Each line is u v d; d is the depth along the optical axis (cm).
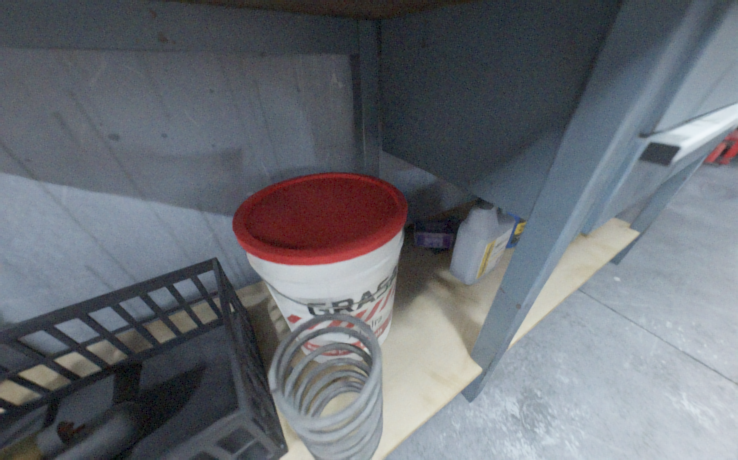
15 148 40.8
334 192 49.6
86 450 38.4
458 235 71.1
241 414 30.6
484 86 38.8
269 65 53.7
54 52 38.3
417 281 77.6
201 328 60.5
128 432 41.4
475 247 67.6
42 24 32.6
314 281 36.4
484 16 35.4
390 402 50.3
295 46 48.6
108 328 62.6
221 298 45.0
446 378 54.1
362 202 46.3
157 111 47.8
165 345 57.3
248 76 52.7
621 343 80.7
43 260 49.5
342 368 55.7
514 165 39.0
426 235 88.0
